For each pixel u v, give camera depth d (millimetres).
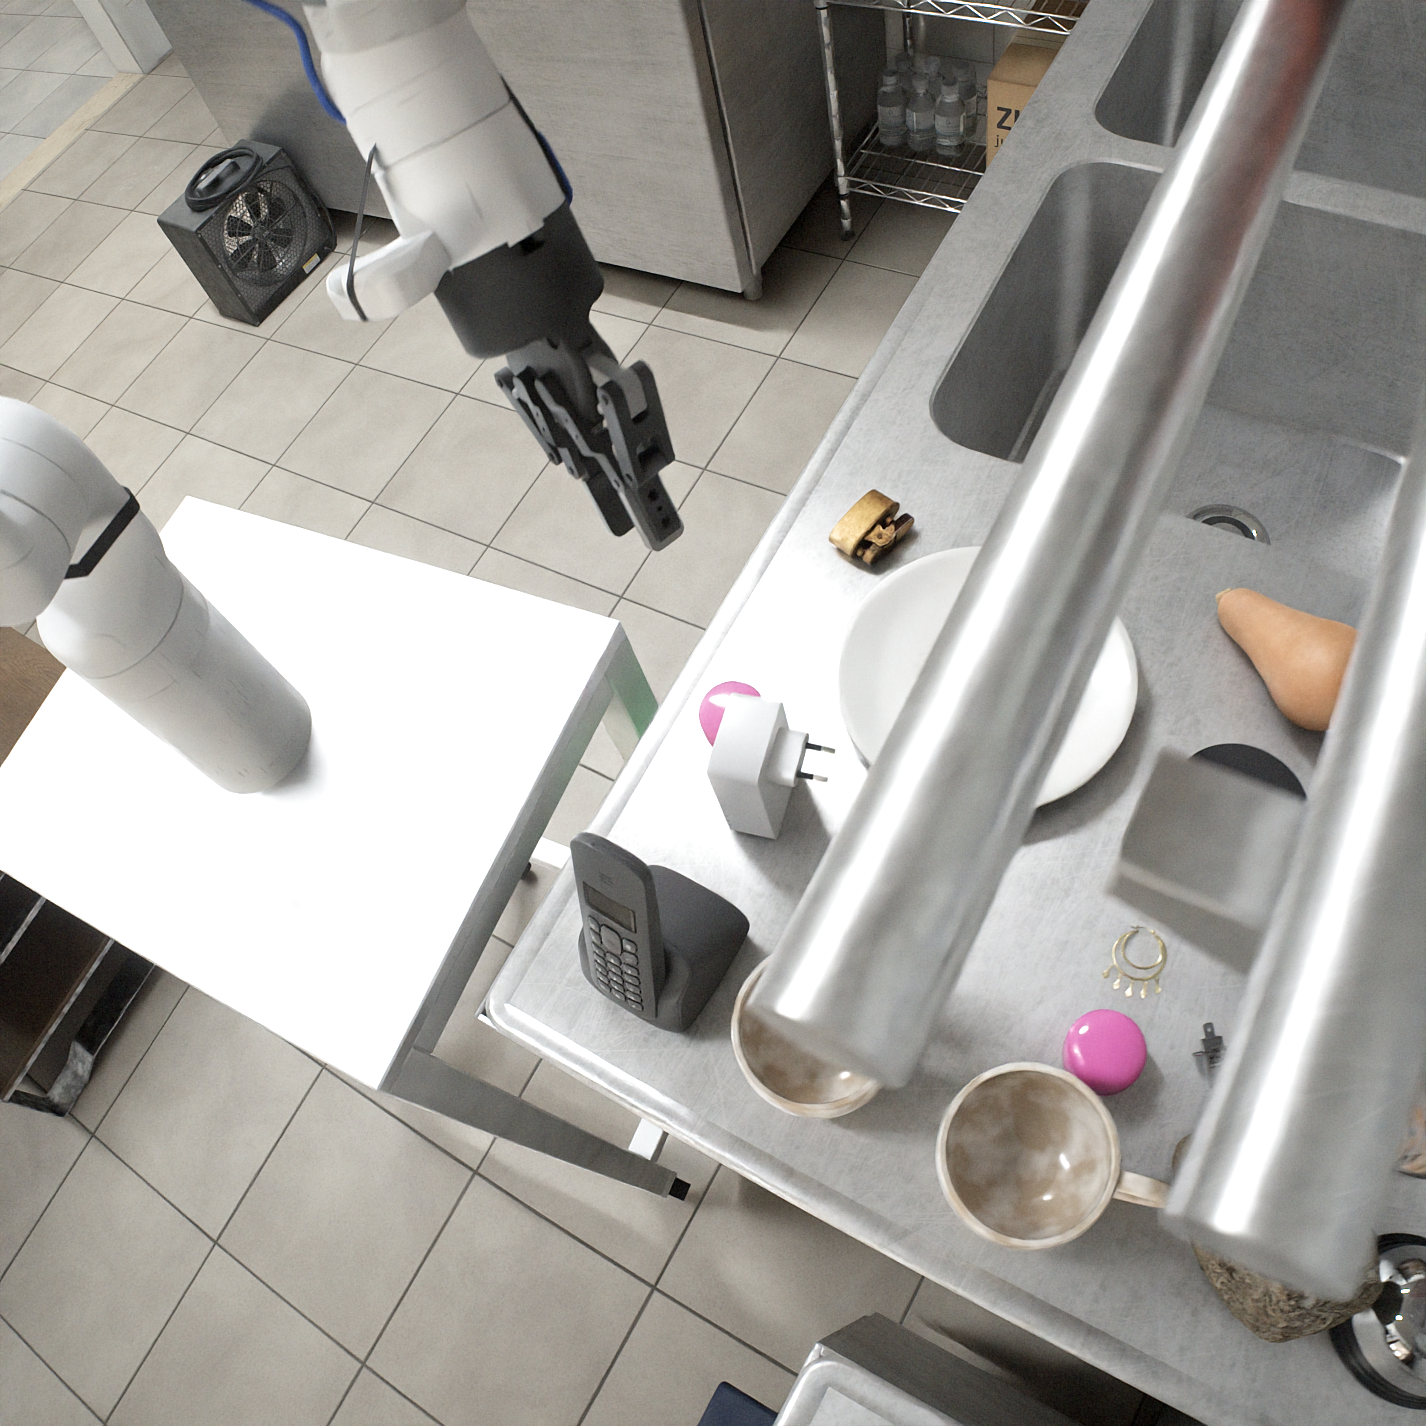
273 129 2348
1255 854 165
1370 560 989
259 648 846
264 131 2371
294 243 2499
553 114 1901
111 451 2423
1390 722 142
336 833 753
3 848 808
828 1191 602
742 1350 1331
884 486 825
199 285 2668
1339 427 1051
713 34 1669
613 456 528
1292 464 1056
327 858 745
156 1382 1440
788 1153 617
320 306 2506
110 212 2967
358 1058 672
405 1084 690
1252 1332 490
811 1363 577
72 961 1608
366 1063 670
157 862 772
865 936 142
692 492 2001
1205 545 747
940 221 2224
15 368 2689
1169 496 1066
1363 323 945
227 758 738
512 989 696
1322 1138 119
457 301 478
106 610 615
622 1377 1342
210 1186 1565
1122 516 168
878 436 849
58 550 548
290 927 725
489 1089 808
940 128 2021
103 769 823
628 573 1943
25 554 524
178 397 2462
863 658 741
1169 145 1301
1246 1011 136
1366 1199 117
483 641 804
